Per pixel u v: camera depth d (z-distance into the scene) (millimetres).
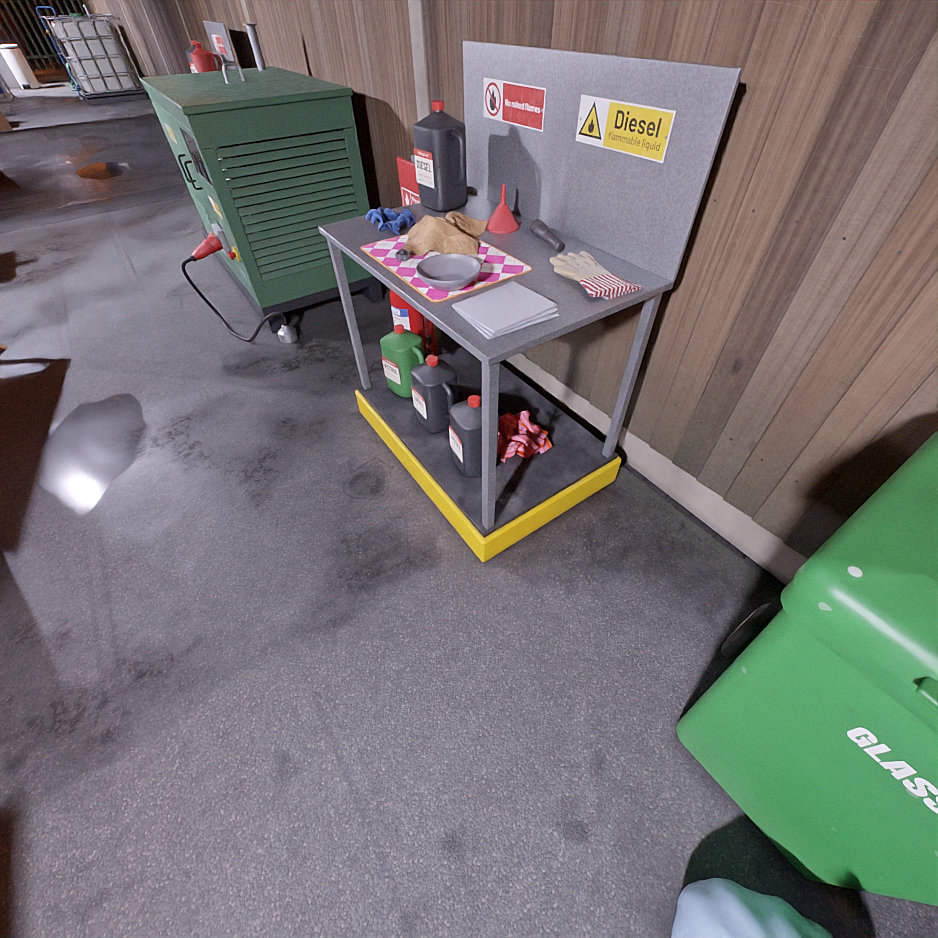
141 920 966
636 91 1058
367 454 1922
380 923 957
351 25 2124
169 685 1293
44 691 1287
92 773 1150
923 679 487
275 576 1528
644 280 1199
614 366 1670
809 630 591
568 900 977
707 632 1374
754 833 1048
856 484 1147
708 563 1536
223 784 1129
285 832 1063
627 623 1397
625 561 1547
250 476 1845
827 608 549
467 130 1593
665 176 1087
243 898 987
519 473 1632
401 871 1013
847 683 606
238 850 1042
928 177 818
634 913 961
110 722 1230
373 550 1593
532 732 1197
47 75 11289
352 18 2096
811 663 642
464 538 1593
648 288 1167
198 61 3274
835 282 1003
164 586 1509
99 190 4578
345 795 1110
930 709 505
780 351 1160
